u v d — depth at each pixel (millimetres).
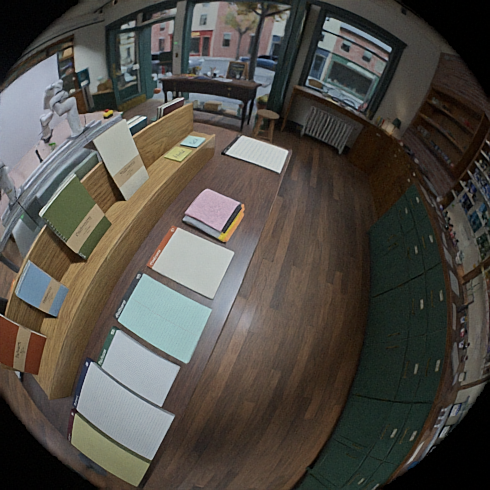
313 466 458
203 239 525
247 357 1037
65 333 234
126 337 342
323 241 1604
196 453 563
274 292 1298
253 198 650
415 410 241
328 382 959
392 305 953
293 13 858
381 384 635
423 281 723
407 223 1054
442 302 496
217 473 447
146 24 1276
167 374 318
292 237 1572
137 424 221
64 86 1470
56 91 413
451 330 339
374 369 786
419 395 297
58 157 695
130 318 373
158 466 390
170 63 3450
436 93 656
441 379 223
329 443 569
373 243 1513
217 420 763
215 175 688
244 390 909
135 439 187
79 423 138
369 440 335
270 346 1091
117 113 1041
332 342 1133
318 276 1411
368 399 637
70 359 239
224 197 606
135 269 457
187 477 368
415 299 741
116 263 402
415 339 588
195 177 669
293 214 1712
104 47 1576
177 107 511
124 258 432
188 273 467
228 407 829
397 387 494
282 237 1557
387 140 1875
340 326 1205
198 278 465
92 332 338
